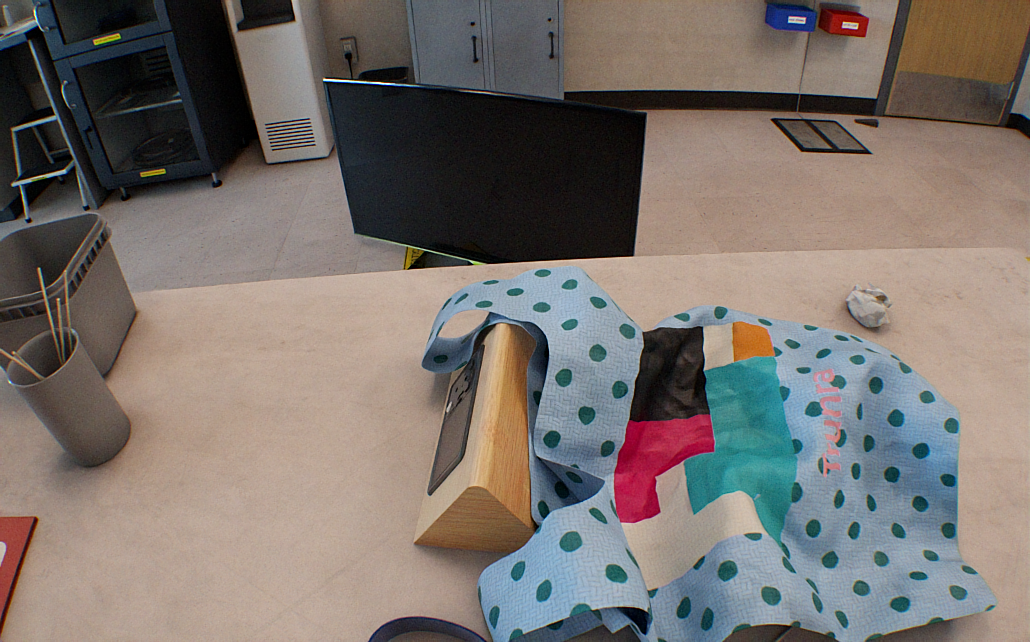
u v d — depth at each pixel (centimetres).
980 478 35.8
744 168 239.6
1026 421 38.9
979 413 40.1
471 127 157.8
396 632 31.4
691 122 276.0
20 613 31.6
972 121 285.0
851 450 34.6
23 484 39.6
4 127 240.7
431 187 177.5
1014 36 247.4
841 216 210.5
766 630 30.4
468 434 35.1
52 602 32.4
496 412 34.6
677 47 267.2
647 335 38.7
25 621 31.2
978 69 263.1
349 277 57.1
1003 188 229.3
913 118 287.1
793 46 264.5
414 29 217.9
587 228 162.5
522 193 164.6
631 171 145.5
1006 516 33.2
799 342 41.1
